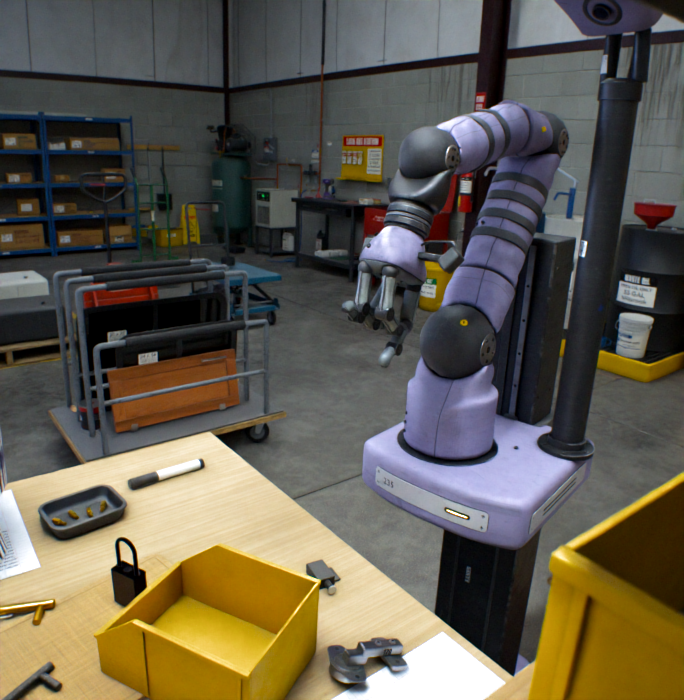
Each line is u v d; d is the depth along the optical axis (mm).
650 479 2855
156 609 699
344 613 740
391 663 650
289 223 8714
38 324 4168
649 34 759
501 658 1227
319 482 2751
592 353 897
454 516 857
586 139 5126
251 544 868
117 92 8823
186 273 2978
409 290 759
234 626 701
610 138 805
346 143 7685
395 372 4201
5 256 8228
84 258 8212
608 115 800
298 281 7115
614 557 176
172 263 3123
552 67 5257
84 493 942
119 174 5438
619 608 142
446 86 6254
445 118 6341
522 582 1207
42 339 4224
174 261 3132
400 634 709
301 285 6901
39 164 8406
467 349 872
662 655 137
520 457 937
